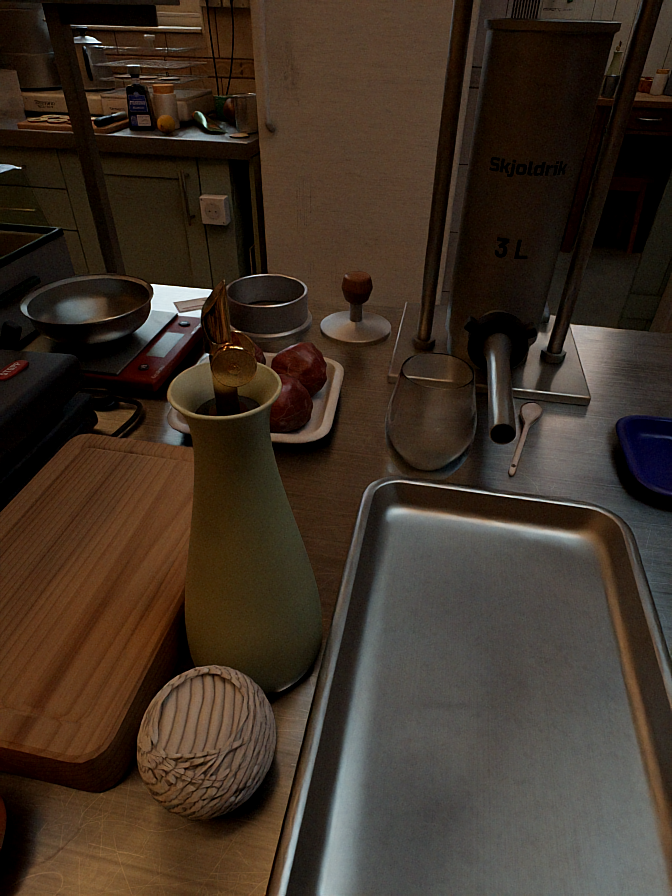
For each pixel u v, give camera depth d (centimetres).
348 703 35.4
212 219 184.8
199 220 190.6
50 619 35.5
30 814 30.6
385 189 168.2
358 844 29.6
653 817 30.8
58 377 50.6
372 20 144.4
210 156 175.1
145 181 187.0
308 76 154.5
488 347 57.6
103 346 67.8
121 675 32.6
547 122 50.5
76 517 42.6
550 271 60.7
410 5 141.1
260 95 159.5
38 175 192.0
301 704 35.7
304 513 49.2
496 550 45.9
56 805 31.0
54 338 63.7
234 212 187.9
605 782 32.2
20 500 43.9
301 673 36.0
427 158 161.0
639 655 37.6
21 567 38.7
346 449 56.4
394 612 41.0
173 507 43.6
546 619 40.8
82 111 72.1
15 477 46.9
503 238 57.1
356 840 29.7
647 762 32.9
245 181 193.6
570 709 35.5
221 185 182.3
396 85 151.8
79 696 31.6
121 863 28.9
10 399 46.6
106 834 29.9
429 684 36.7
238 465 27.0
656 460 55.6
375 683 36.7
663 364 71.3
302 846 28.1
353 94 155.0
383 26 144.7
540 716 35.1
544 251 58.2
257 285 81.1
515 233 56.5
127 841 29.7
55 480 45.8
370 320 77.4
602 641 39.4
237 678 30.8
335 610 38.5
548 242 57.7
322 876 28.4
